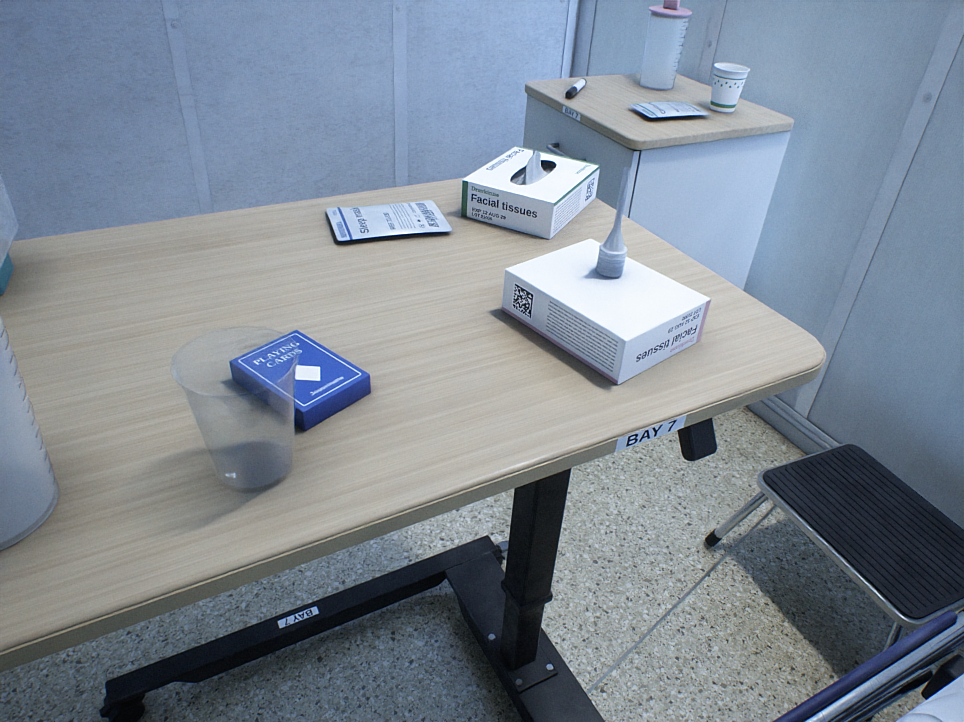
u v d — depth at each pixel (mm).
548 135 1680
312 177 2081
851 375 1663
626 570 1490
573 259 688
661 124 1492
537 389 590
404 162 2195
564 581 1458
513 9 2103
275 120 1944
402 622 1358
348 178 2136
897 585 1212
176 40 1730
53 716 1176
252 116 1909
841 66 1507
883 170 1479
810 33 1551
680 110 1523
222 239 775
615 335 583
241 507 467
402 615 1370
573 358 630
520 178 887
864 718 693
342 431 533
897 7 1378
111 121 1757
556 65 2271
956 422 1470
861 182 1528
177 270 715
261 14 1790
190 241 767
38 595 405
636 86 1736
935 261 1430
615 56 2116
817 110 1580
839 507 1354
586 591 1441
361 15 1905
